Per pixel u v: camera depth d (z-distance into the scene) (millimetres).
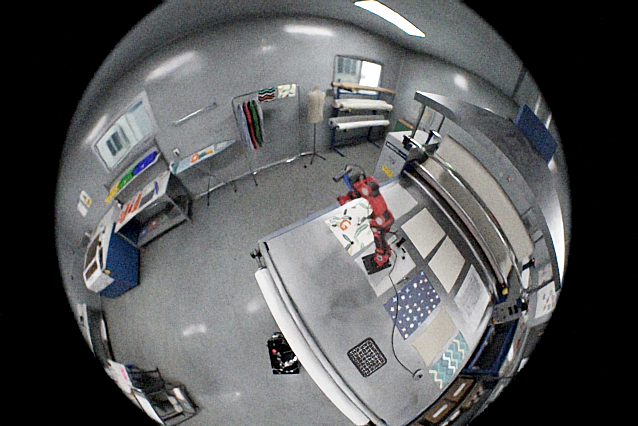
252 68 1358
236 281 1649
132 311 916
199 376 754
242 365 1027
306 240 987
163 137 1304
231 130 1977
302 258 917
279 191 2508
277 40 1119
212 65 1014
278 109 2117
